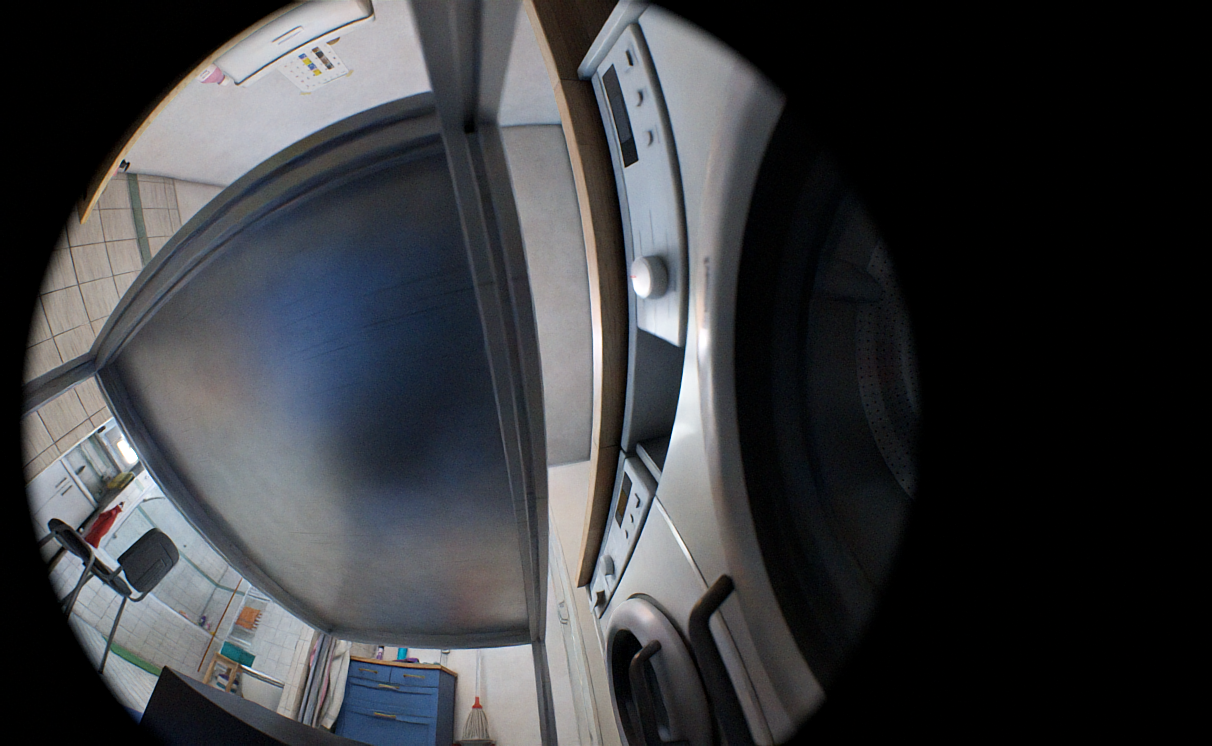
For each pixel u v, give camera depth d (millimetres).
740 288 115
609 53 108
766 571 105
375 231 229
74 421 282
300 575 605
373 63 456
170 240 158
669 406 392
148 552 586
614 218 285
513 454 309
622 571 481
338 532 475
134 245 430
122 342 236
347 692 1122
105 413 403
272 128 609
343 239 231
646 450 401
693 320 212
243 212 164
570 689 1241
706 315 150
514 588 584
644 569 382
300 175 156
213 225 164
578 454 2552
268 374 307
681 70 68
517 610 667
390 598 632
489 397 327
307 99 532
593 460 522
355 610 712
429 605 646
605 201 274
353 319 277
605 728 585
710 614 130
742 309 121
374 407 334
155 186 423
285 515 459
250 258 228
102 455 1154
